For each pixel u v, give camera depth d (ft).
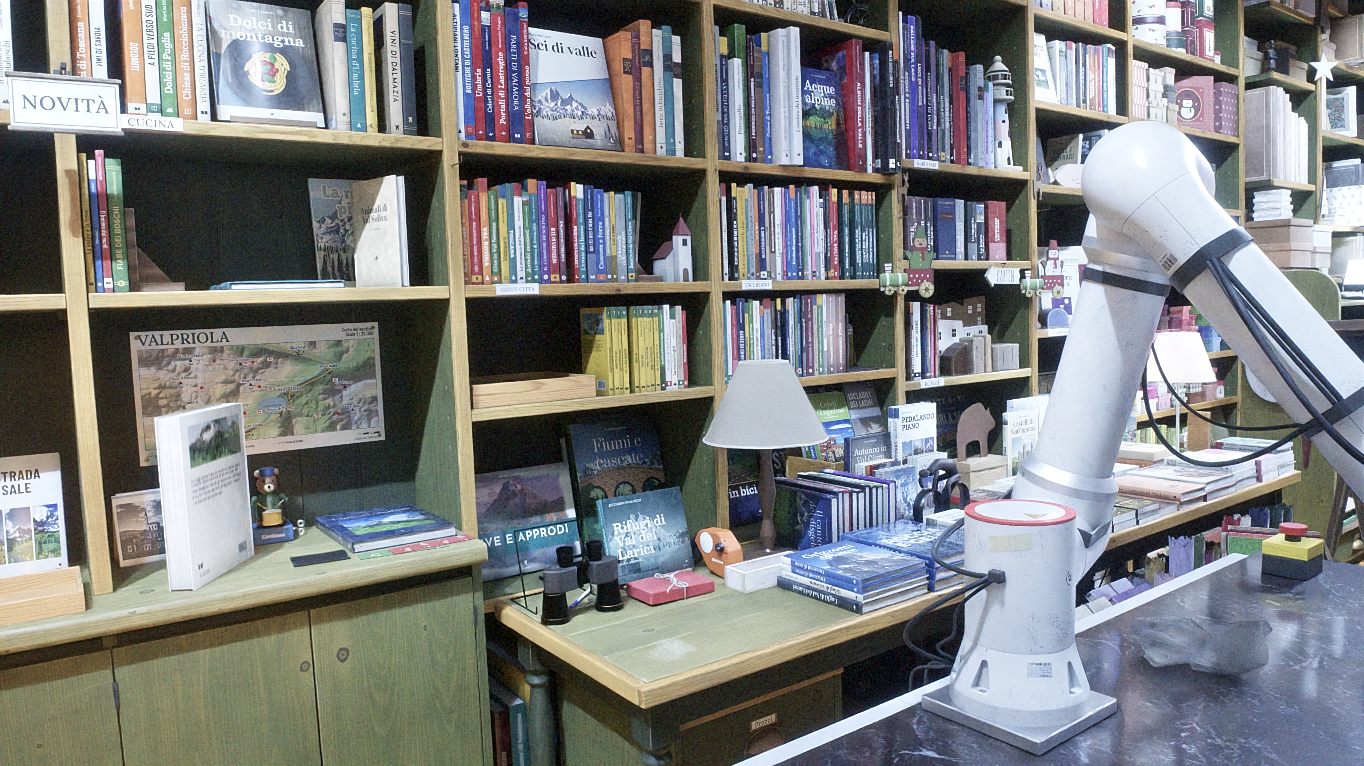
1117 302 3.289
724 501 7.624
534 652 6.301
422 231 6.520
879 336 8.968
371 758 5.701
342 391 6.692
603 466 7.721
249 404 6.321
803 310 8.117
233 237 6.217
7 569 5.205
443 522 6.269
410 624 5.816
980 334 9.793
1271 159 12.743
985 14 10.055
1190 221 2.755
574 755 6.515
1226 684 3.441
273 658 5.333
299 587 5.292
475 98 6.270
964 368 9.522
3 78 4.715
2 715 4.549
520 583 6.848
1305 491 12.605
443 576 6.118
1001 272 9.626
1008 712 3.088
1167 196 2.785
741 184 8.396
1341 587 4.483
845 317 8.445
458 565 5.870
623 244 7.034
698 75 7.388
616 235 6.994
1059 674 3.098
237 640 5.212
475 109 6.274
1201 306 2.802
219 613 5.057
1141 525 7.874
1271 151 12.734
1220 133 12.664
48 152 5.242
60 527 5.387
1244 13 12.872
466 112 6.225
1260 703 3.263
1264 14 12.923
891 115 8.429
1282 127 12.823
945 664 3.589
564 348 7.761
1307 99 13.591
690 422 7.842
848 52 8.297
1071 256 11.191
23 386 5.544
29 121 4.444
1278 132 12.804
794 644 5.488
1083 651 3.841
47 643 4.564
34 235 5.539
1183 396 12.373
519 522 7.114
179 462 5.016
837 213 8.347
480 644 6.109
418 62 6.358
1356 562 13.262
